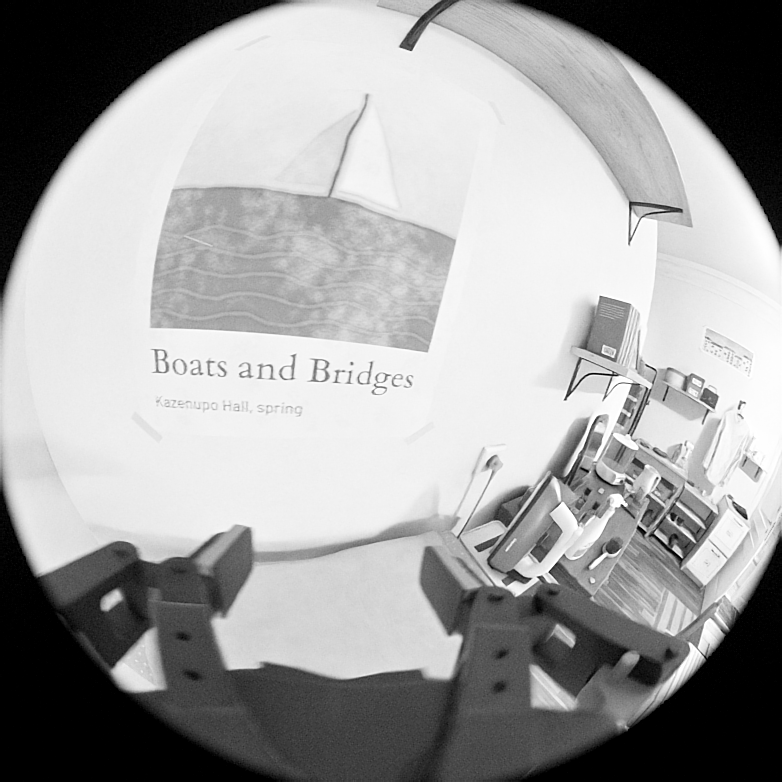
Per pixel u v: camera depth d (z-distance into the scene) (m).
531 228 0.394
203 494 0.341
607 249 0.529
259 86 0.116
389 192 0.280
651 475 0.738
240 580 0.061
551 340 0.547
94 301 0.149
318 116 0.186
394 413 0.437
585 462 0.804
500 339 0.472
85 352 0.162
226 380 0.297
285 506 0.424
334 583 0.389
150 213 0.152
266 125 0.166
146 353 0.226
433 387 0.449
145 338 0.219
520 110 0.254
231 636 0.211
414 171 0.276
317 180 0.238
